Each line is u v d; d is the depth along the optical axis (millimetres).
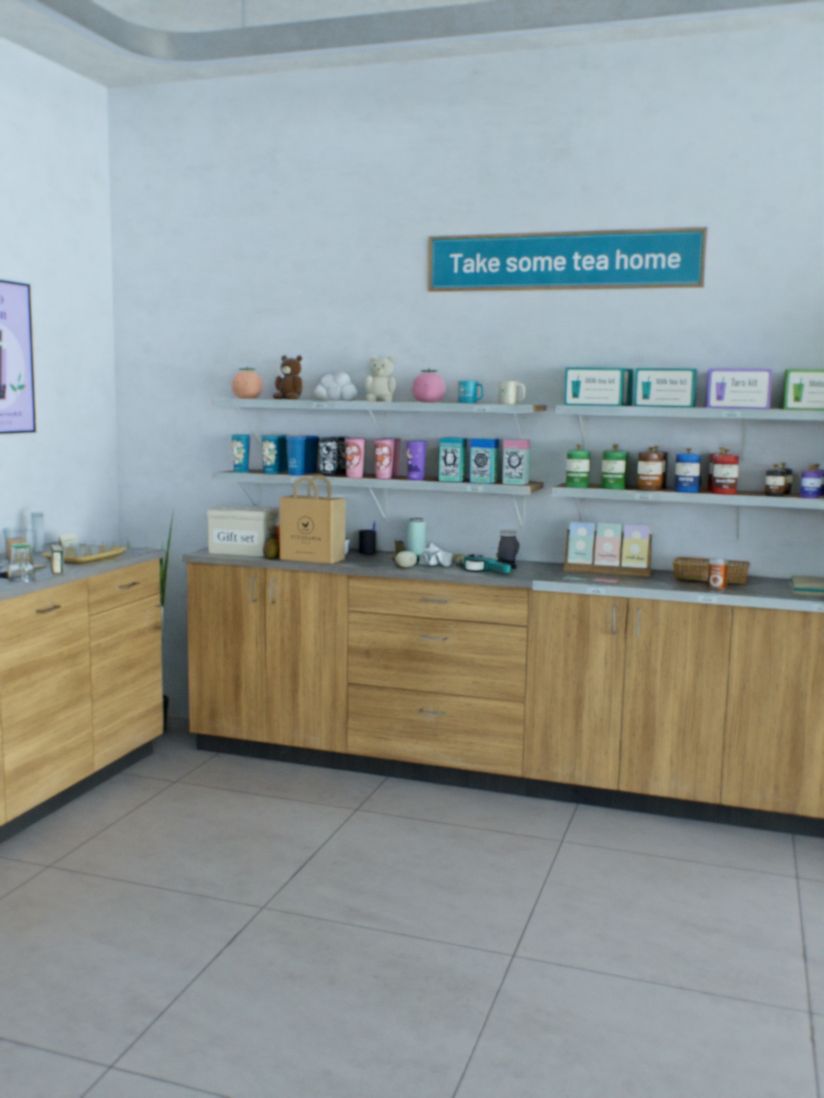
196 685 4416
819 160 3748
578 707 3886
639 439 4094
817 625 3570
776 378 3899
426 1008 2655
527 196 4100
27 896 3202
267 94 4387
